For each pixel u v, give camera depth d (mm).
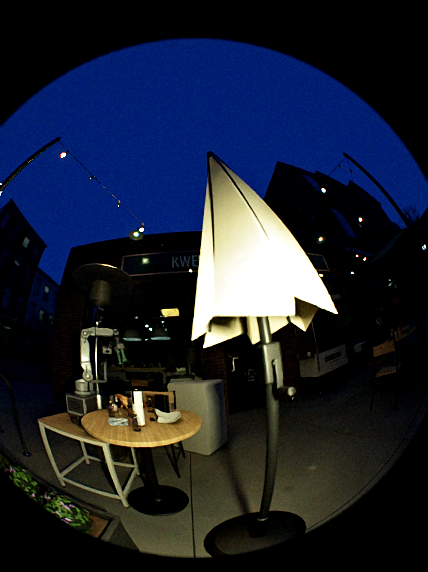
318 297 353
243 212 456
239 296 369
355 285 4057
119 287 2103
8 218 7773
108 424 624
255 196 584
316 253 4381
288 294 295
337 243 4876
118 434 522
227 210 516
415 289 5140
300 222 7098
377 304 3833
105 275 1874
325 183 7122
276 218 519
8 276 9202
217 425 1480
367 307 3774
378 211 8210
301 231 7186
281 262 373
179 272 3810
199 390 1561
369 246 5109
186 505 454
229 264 425
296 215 7289
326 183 7170
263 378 414
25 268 11933
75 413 724
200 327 401
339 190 7207
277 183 8197
